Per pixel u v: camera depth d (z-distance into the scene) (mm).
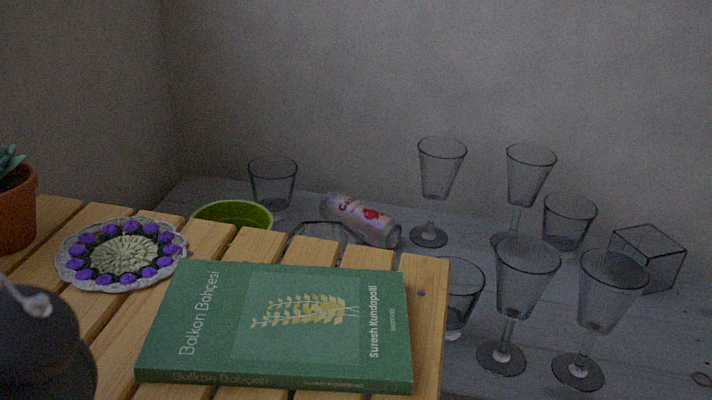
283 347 486
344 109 1134
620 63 1005
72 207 663
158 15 1093
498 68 1044
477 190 1169
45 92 823
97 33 920
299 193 1165
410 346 519
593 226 1164
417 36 1042
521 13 993
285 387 470
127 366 480
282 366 469
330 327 509
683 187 1093
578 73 1025
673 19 958
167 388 465
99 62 936
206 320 506
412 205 1212
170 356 471
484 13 1003
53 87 838
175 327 497
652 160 1078
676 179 1087
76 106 895
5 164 561
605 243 1090
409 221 1108
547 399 778
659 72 1001
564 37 1000
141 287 555
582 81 1030
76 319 328
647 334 895
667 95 1017
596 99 1041
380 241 994
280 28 1079
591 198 1135
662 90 1015
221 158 1238
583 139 1081
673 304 957
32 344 299
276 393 467
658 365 844
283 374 463
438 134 1126
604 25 980
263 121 1178
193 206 1101
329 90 1121
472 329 878
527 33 1007
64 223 648
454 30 1026
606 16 973
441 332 536
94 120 945
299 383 467
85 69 903
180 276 552
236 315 514
